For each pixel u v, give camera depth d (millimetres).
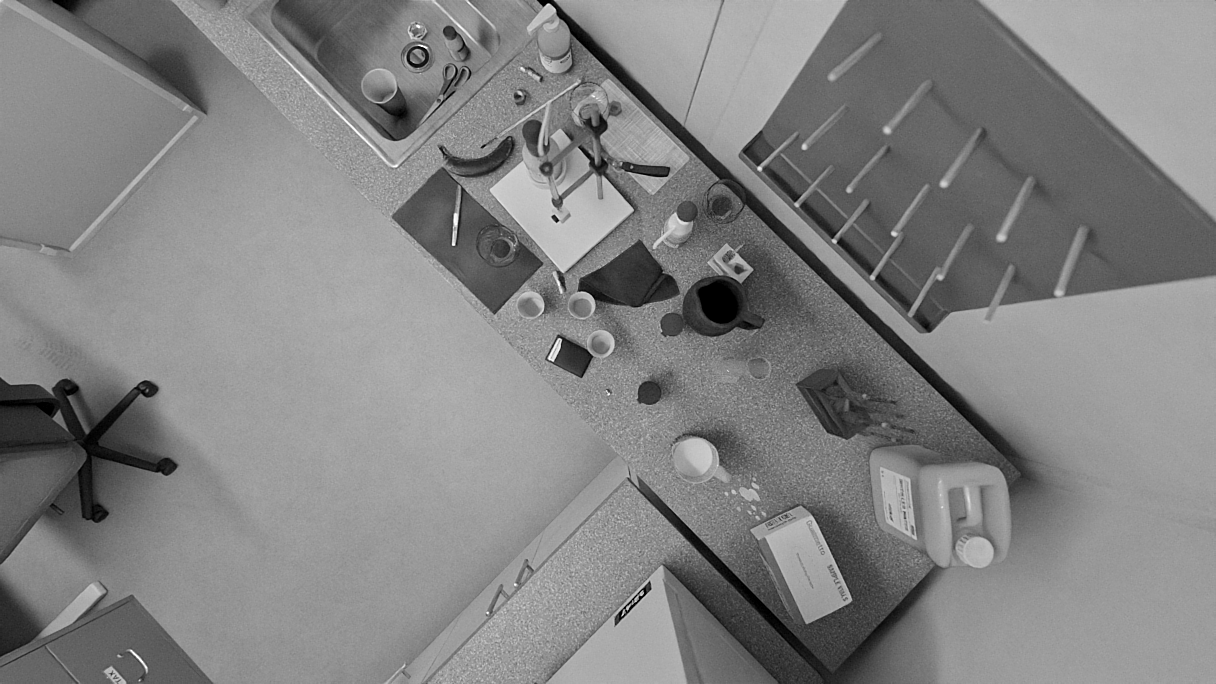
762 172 1108
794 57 890
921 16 646
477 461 2208
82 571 2182
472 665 1282
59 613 2172
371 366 2232
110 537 2190
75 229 2201
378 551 2186
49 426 1699
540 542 1870
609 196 1328
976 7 591
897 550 1298
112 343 2238
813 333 1330
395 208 1349
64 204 2095
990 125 687
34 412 1709
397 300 2249
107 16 2323
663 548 1298
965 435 1314
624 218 1326
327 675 2157
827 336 1329
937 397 1320
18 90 1726
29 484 1745
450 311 2246
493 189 1329
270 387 2227
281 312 2246
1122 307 763
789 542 1211
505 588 1703
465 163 1322
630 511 1303
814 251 1383
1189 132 535
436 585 2178
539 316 1332
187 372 2230
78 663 1855
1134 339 791
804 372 1324
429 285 2252
